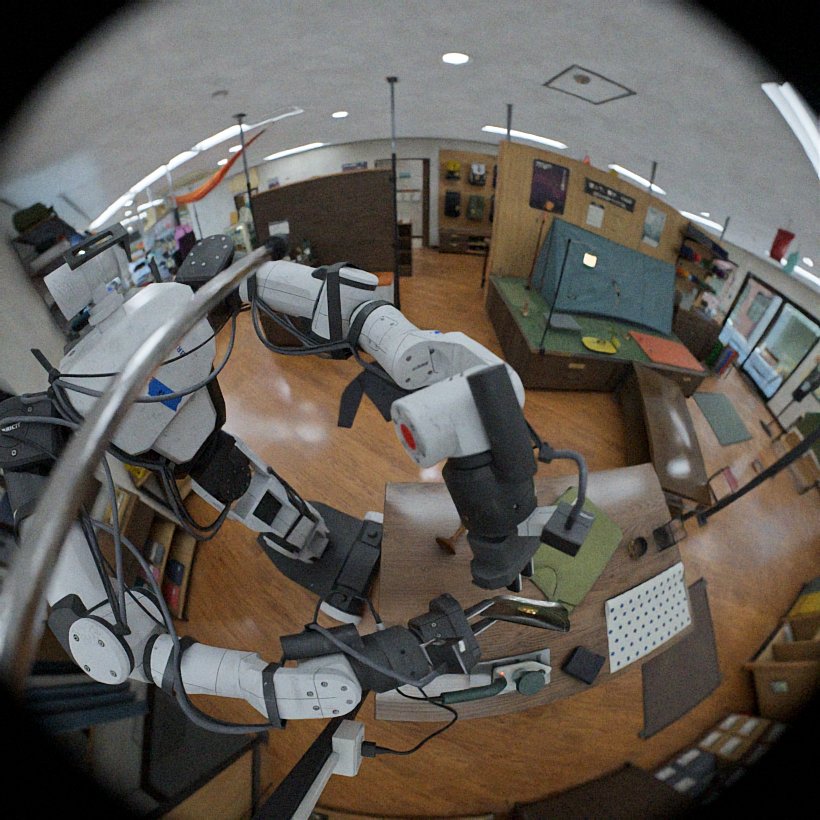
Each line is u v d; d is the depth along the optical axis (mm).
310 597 1051
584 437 1713
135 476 906
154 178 1200
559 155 1439
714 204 1072
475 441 221
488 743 449
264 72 447
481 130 2182
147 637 100
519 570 242
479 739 475
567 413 1872
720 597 595
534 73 548
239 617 891
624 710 383
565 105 842
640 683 467
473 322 2726
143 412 219
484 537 253
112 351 164
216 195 3290
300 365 2277
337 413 1896
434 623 252
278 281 345
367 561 1055
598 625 371
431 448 208
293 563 1036
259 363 2330
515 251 2391
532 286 2486
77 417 125
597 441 1681
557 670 314
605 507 596
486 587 238
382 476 1565
